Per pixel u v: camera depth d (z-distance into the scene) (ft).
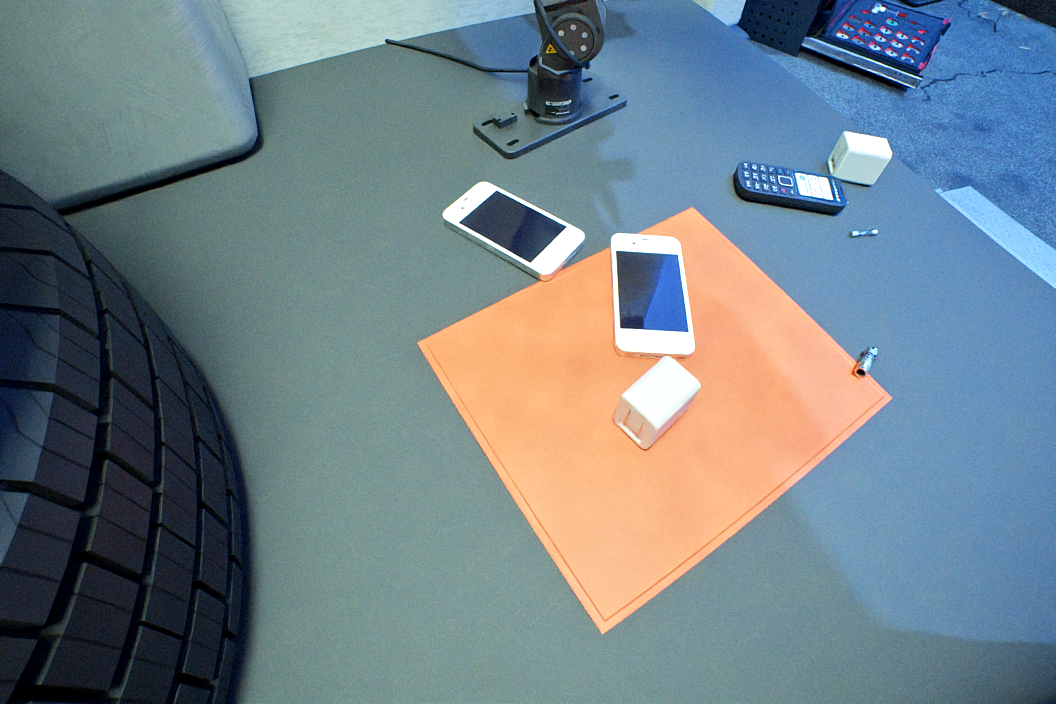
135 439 0.753
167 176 1.741
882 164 1.727
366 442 1.261
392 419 1.295
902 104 5.785
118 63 1.397
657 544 1.139
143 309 1.013
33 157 1.484
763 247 1.634
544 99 1.826
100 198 1.704
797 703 0.967
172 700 0.738
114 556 0.649
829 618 1.053
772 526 1.163
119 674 0.647
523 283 1.533
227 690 0.906
